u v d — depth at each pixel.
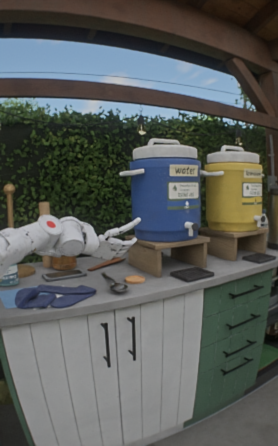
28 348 0.808
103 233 1.833
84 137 1.772
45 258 1.256
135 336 0.927
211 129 2.190
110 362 0.894
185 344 1.087
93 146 1.784
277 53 1.798
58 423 0.866
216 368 1.194
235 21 1.789
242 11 1.677
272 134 1.976
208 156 1.382
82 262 1.354
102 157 1.838
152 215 1.115
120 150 1.867
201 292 1.094
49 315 0.794
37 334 0.820
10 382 0.783
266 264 1.207
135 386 1.000
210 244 1.422
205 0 1.452
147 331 0.998
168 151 1.083
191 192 1.118
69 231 0.878
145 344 1.000
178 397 1.109
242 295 1.147
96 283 1.050
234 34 1.666
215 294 1.130
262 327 1.317
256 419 1.235
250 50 1.744
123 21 1.306
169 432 1.207
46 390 0.841
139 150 1.135
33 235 0.774
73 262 1.227
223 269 1.171
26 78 1.098
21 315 0.756
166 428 1.106
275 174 2.000
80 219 1.810
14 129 1.571
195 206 1.140
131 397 0.997
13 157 1.588
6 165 1.573
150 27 1.380
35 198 1.628
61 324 0.853
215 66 2.190
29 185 1.648
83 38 1.697
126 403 0.990
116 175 1.864
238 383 1.296
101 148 1.824
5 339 0.774
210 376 1.183
